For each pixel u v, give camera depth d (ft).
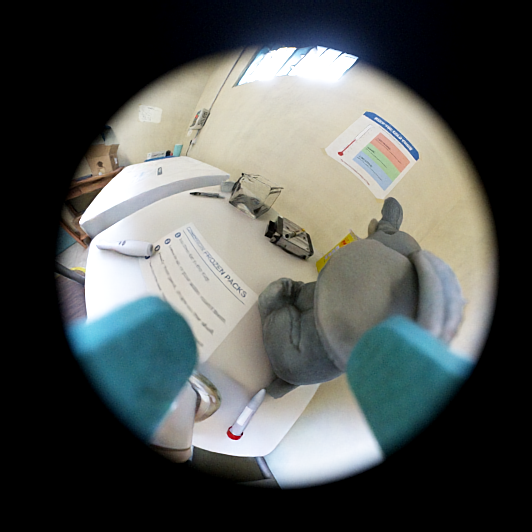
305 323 0.295
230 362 0.301
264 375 0.322
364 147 0.339
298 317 0.333
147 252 0.239
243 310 0.477
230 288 0.499
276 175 1.242
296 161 0.987
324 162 0.832
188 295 0.361
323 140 0.578
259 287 0.592
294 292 0.508
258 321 0.486
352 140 0.357
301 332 0.279
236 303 0.477
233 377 0.254
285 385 0.264
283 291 0.431
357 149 0.428
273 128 0.637
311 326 0.268
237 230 0.724
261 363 0.361
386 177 0.437
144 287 0.204
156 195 0.401
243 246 0.680
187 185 0.725
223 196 0.814
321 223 1.356
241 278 0.562
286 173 1.166
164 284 0.298
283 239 0.762
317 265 0.994
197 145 1.090
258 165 1.229
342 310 0.187
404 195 0.375
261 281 0.619
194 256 0.463
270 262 0.731
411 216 0.433
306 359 0.208
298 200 1.335
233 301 0.474
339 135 0.396
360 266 0.195
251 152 1.090
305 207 1.346
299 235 0.908
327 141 0.565
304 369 0.196
